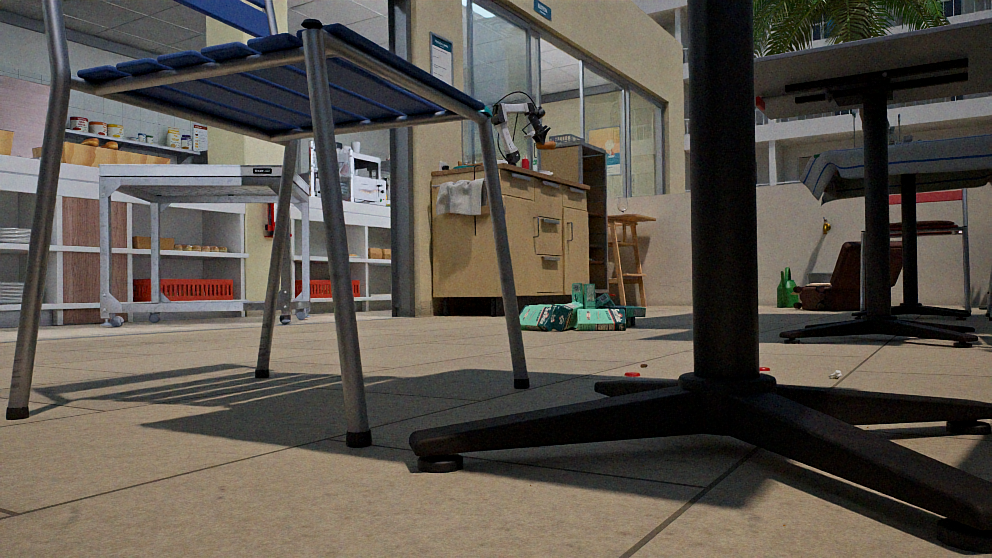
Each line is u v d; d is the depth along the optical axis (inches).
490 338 94.16
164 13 269.86
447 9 190.67
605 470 24.64
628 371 54.16
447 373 54.57
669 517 19.48
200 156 325.26
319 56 30.11
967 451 26.67
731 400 25.91
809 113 97.15
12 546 17.95
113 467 26.10
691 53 27.78
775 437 23.41
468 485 22.99
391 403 40.21
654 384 31.96
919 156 121.51
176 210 199.38
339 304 29.27
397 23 182.45
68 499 22.05
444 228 180.18
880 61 75.04
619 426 25.94
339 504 21.12
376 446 29.02
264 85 39.32
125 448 29.33
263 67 33.96
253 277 200.86
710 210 27.02
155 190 162.28
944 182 144.38
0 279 162.45
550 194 192.78
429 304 181.71
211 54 34.15
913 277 133.71
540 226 187.84
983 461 25.13
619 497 21.42
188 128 328.30
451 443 24.59
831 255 221.46
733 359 26.70
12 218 164.74
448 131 190.08
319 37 30.22
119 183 141.76
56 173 36.40
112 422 35.43
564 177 220.24
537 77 240.88
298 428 33.14
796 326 112.09
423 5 182.06
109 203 142.28
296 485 23.29
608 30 279.47
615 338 90.71
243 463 26.43
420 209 179.57
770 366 56.17
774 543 17.39
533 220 183.49
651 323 128.55
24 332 36.44
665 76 333.69
